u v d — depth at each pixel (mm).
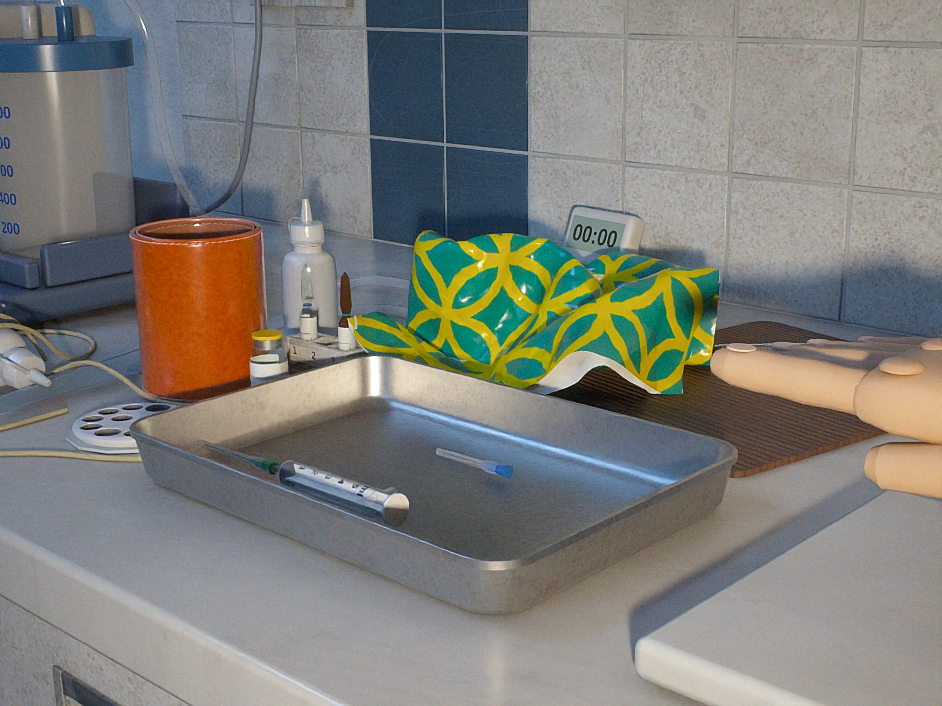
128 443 740
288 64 1348
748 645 481
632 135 1083
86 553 612
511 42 1147
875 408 468
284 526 617
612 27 1074
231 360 818
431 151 1238
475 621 544
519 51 1143
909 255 944
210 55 1430
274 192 1404
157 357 816
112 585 581
